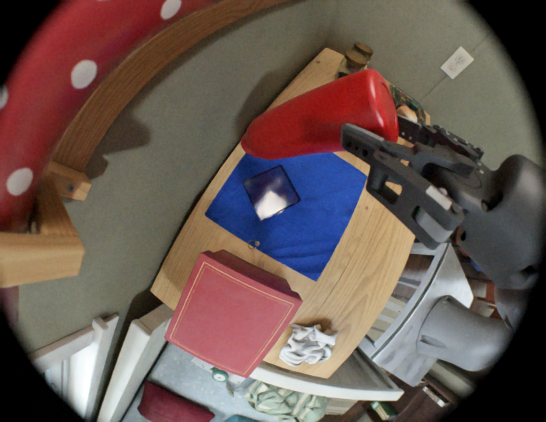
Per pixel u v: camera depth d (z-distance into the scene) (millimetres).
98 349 135
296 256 352
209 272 222
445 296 293
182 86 160
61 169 62
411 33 243
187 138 235
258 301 214
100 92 70
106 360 197
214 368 466
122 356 195
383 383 304
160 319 293
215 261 225
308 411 313
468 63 171
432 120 464
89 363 120
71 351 85
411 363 252
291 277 344
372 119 97
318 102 128
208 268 223
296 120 154
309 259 350
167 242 345
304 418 288
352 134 107
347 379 328
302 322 321
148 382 374
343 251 354
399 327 299
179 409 319
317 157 394
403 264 343
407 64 355
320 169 389
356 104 100
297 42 315
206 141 289
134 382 287
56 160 60
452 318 212
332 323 318
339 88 109
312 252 353
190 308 209
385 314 960
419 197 56
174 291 332
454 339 165
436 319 254
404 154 75
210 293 216
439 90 336
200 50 140
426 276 354
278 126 177
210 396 419
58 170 58
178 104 175
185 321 204
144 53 81
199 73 167
